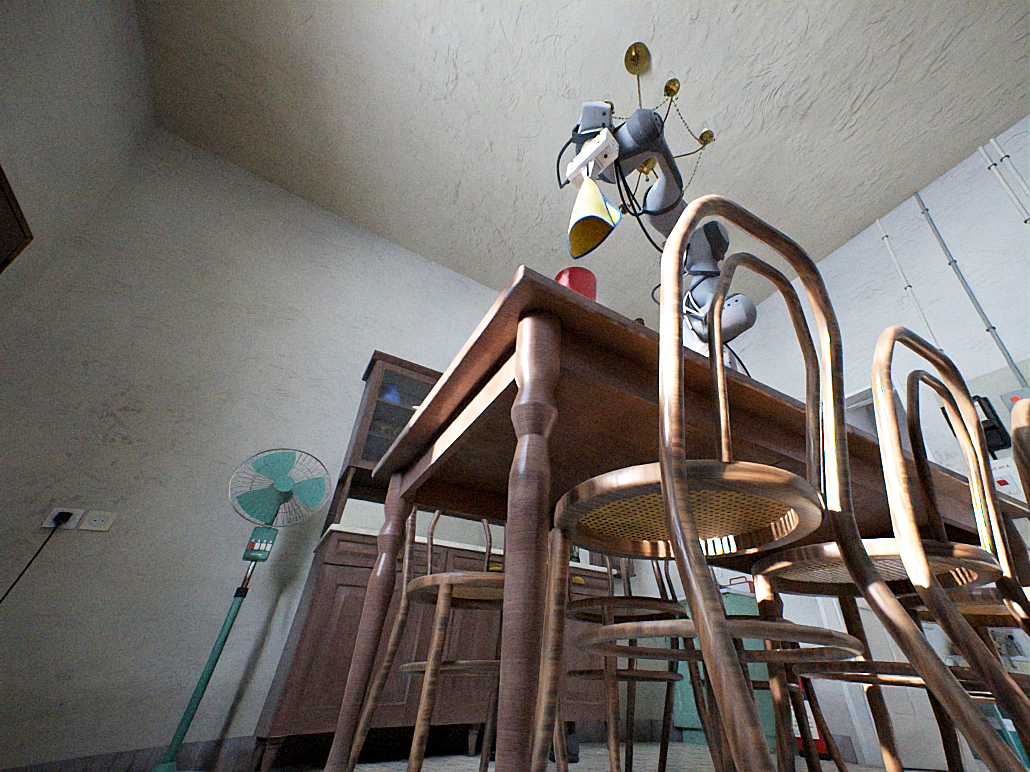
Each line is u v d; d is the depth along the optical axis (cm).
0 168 218.2
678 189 134.0
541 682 65.5
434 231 377.5
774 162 329.7
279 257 328.5
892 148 325.6
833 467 71.3
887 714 103.7
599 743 301.3
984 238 309.4
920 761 299.2
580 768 188.7
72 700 206.9
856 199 354.5
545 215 362.9
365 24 271.9
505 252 393.0
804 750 172.3
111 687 212.3
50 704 204.2
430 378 314.6
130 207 294.2
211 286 297.2
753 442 96.3
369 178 342.7
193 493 249.4
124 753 207.1
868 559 65.1
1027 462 110.4
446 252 394.5
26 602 211.3
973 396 276.6
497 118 306.2
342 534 230.2
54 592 215.4
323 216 361.7
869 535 171.2
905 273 340.0
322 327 323.0
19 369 239.6
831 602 327.2
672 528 50.5
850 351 354.2
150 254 288.1
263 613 243.9
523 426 65.2
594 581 297.6
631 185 341.9
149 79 303.5
